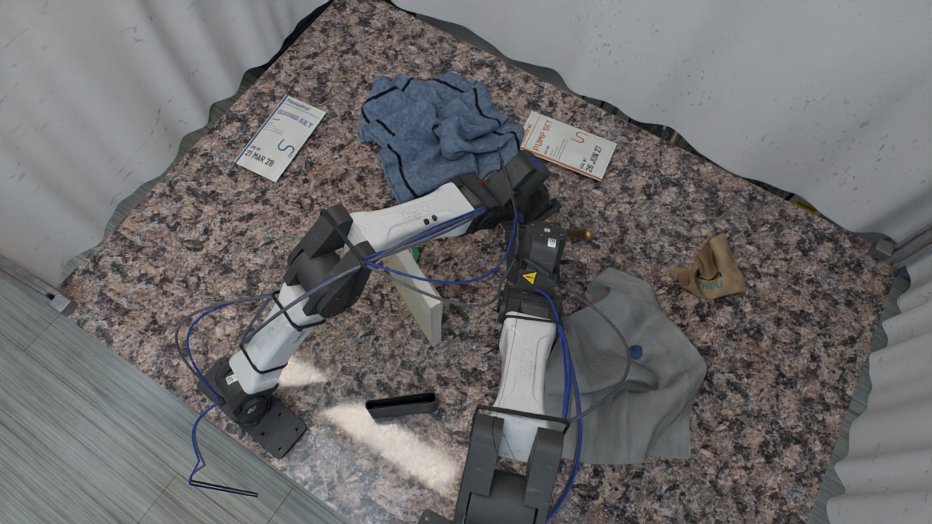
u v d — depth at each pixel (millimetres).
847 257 1180
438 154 1229
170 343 1089
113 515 1653
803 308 1136
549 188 1231
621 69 1224
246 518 1656
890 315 1925
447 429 1036
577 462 718
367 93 1320
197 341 1091
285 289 823
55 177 1027
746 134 1162
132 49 1040
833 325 1123
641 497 997
